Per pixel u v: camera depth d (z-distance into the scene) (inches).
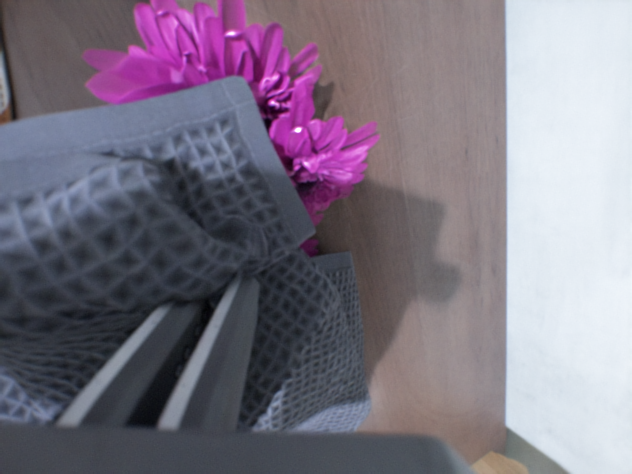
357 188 7.36
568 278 11.32
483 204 10.39
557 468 15.16
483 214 10.52
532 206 11.52
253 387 4.11
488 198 10.48
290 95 4.26
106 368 1.98
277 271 4.34
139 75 4.66
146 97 4.06
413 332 9.76
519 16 9.61
